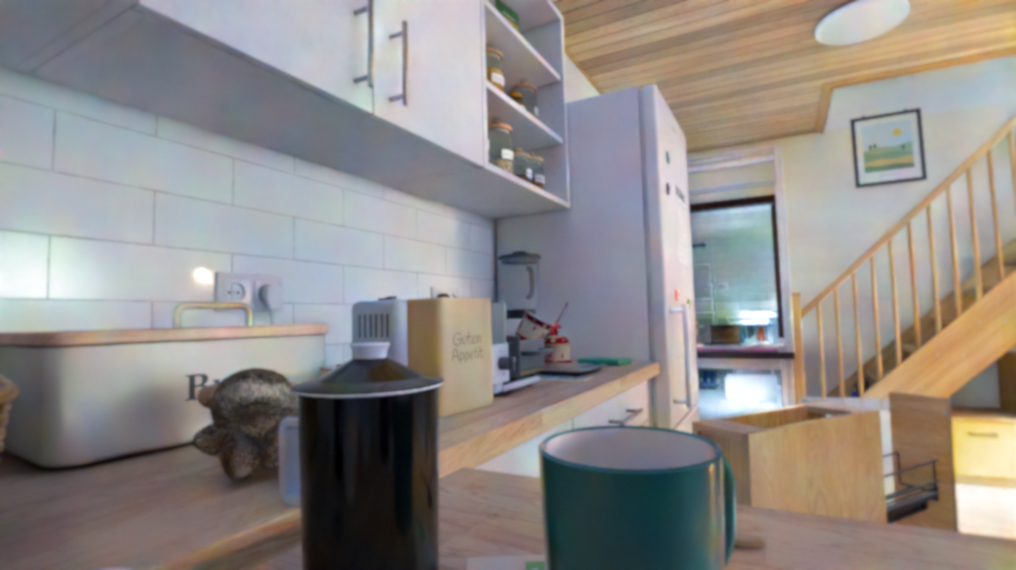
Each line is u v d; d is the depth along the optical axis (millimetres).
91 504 434
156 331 611
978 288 2920
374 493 264
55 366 536
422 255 1581
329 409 266
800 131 4120
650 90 1708
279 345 757
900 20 2467
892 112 3867
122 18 618
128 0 584
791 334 2038
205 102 865
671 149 1887
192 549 344
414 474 277
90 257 810
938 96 3747
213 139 1004
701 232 7749
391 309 1062
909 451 1415
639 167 1715
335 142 1082
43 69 731
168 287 915
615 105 1765
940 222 3712
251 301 1051
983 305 2899
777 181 2087
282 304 1116
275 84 809
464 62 1234
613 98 1769
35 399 546
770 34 2654
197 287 962
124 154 861
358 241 1343
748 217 7441
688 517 191
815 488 1071
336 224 1278
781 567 300
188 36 664
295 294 1158
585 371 1283
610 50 2792
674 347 1727
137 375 594
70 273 785
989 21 2542
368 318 1092
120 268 848
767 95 3416
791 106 3612
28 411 557
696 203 4548
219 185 1011
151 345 609
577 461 261
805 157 4159
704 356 2191
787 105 3589
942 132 3728
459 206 1735
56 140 777
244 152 1063
